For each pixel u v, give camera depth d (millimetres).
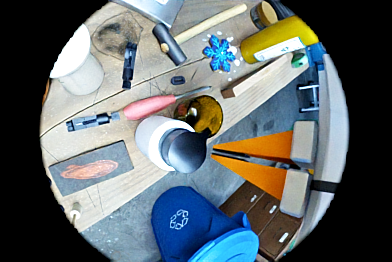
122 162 240
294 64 512
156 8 238
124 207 1026
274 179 73
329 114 55
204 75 322
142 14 238
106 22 213
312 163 63
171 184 1212
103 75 211
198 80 316
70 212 187
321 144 64
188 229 731
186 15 287
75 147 210
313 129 63
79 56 111
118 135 244
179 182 1250
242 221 811
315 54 593
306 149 63
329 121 54
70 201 207
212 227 692
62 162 192
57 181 187
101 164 223
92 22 200
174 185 1227
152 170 280
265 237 1003
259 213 1225
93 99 219
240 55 375
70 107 203
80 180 207
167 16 250
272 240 953
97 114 224
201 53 314
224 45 335
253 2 394
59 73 105
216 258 545
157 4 238
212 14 320
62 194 191
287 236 919
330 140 52
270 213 1173
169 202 1016
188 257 573
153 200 1141
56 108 191
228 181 1556
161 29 238
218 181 1481
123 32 230
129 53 233
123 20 227
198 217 801
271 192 72
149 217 1133
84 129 216
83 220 218
